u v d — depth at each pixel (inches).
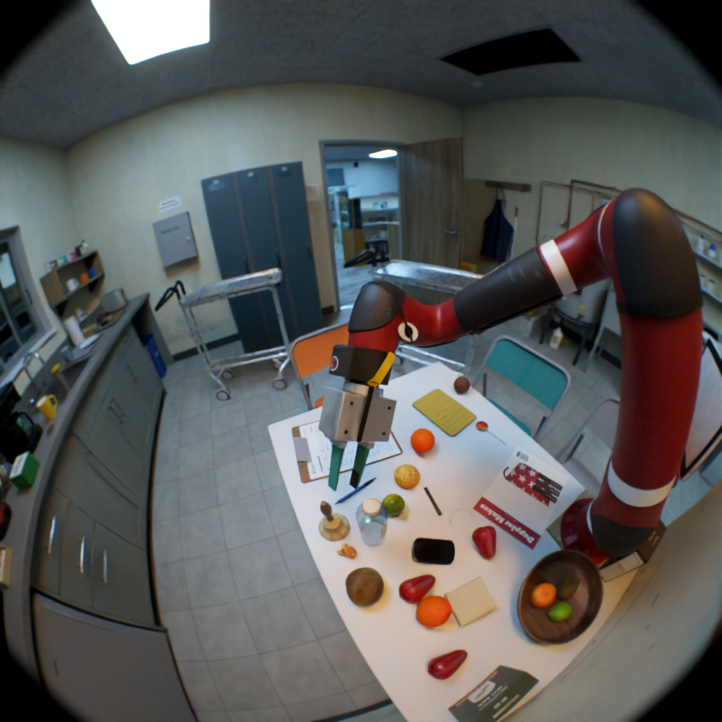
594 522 9.46
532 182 86.19
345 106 78.77
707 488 22.82
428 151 85.57
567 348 92.15
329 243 111.77
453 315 17.88
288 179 75.61
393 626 14.55
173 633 23.97
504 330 106.89
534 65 34.01
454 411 34.52
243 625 29.40
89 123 30.53
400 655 12.12
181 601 30.82
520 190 93.02
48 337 40.31
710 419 5.12
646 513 5.76
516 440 29.32
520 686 5.32
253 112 67.09
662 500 5.31
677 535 8.07
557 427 61.56
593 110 40.39
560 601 12.25
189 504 51.17
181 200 74.73
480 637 12.18
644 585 7.56
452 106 92.45
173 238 76.65
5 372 23.09
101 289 73.34
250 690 17.50
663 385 5.07
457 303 17.22
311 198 97.65
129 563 28.12
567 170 67.76
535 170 81.49
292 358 48.46
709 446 4.45
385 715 12.19
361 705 16.71
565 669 6.05
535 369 40.51
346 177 326.29
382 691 19.13
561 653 7.78
